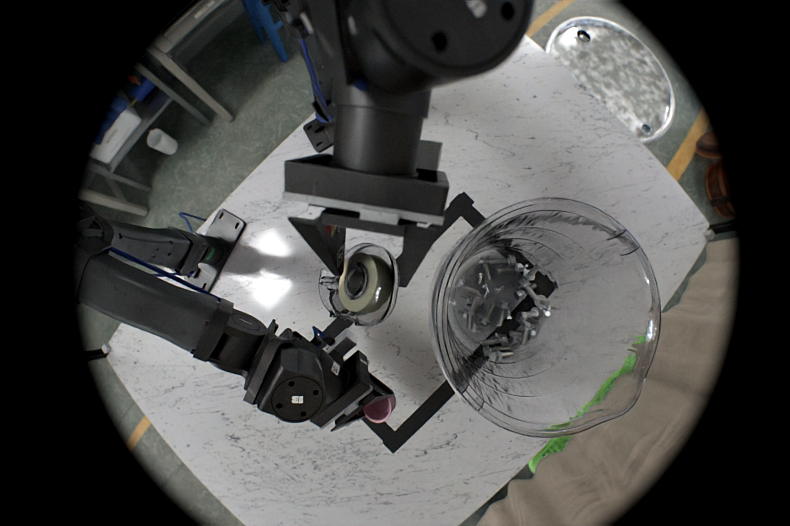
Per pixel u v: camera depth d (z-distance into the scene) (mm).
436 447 602
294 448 605
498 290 608
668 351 523
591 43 818
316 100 543
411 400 610
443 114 653
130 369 622
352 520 591
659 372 530
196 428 611
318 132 644
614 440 485
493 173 641
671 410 431
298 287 630
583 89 654
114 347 627
